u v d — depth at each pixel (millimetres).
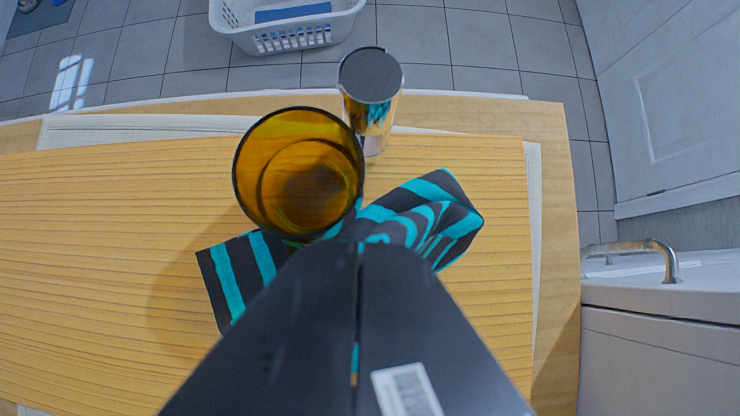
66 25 1413
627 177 1298
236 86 1386
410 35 1452
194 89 1378
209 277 268
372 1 1472
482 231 286
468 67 1440
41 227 269
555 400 269
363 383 57
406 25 1459
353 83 175
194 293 269
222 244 273
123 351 257
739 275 244
